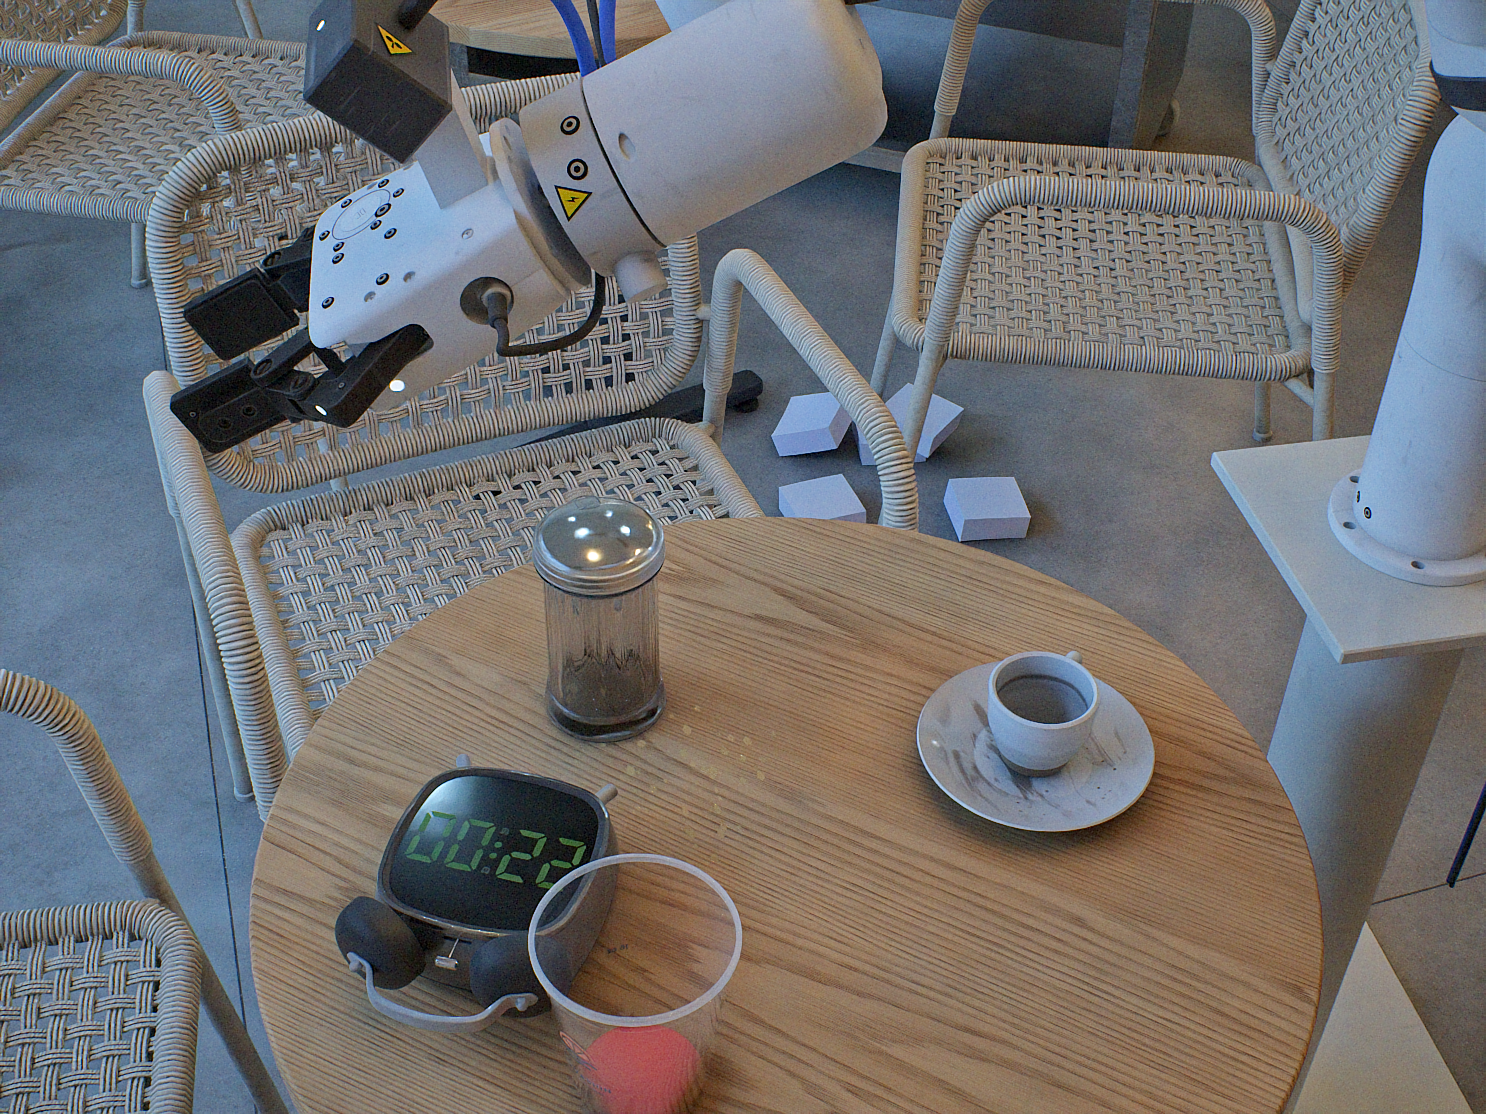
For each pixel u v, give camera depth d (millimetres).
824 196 3138
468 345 726
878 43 3272
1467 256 1102
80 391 2661
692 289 1773
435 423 1765
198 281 2898
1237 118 3400
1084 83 3162
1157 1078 922
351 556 1704
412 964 908
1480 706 2200
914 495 1497
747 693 1133
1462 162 1076
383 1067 920
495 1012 889
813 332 1586
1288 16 3771
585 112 704
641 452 1833
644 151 698
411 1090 910
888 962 977
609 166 703
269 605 1631
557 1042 934
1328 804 1370
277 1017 942
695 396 2591
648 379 1814
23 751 2103
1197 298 2083
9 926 1348
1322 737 1340
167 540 2402
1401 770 1343
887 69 3189
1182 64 3259
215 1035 1810
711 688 1136
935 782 1078
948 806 1064
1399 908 1958
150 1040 1288
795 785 1074
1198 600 2342
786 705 1126
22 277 2902
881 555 1238
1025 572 1226
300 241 800
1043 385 2710
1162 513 2480
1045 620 1190
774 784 1075
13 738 2119
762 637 1173
